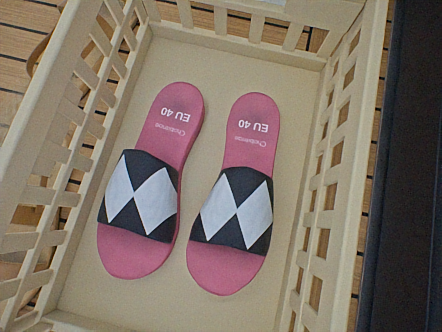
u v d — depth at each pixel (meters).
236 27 0.435
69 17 0.238
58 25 0.236
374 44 0.234
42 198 0.263
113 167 0.368
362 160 0.211
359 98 0.231
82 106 0.401
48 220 0.277
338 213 0.217
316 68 0.395
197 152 0.374
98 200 0.358
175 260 0.342
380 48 0.234
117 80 0.411
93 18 0.267
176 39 0.410
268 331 0.324
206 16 0.439
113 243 0.322
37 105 0.223
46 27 0.431
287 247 0.346
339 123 0.398
